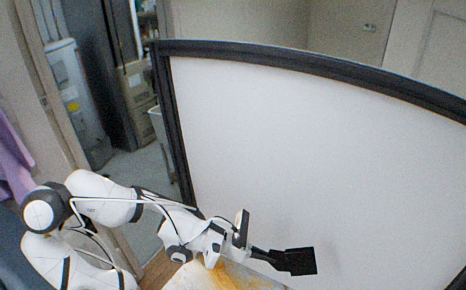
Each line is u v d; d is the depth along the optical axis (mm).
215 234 727
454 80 631
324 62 475
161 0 1118
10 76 572
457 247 699
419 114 502
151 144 3347
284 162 771
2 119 593
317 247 985
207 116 754
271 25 1990
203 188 1026
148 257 2305
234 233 723
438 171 576
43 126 788
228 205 1037
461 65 588
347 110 572
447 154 536
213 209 1099
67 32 1992
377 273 936
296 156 737
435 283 836
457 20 501
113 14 1853
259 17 1808
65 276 604
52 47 1694
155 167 3042
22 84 624
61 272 596
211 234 723
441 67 624
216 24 1515
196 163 936
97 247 1357
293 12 2118
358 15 2163
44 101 887
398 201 693
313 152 703
